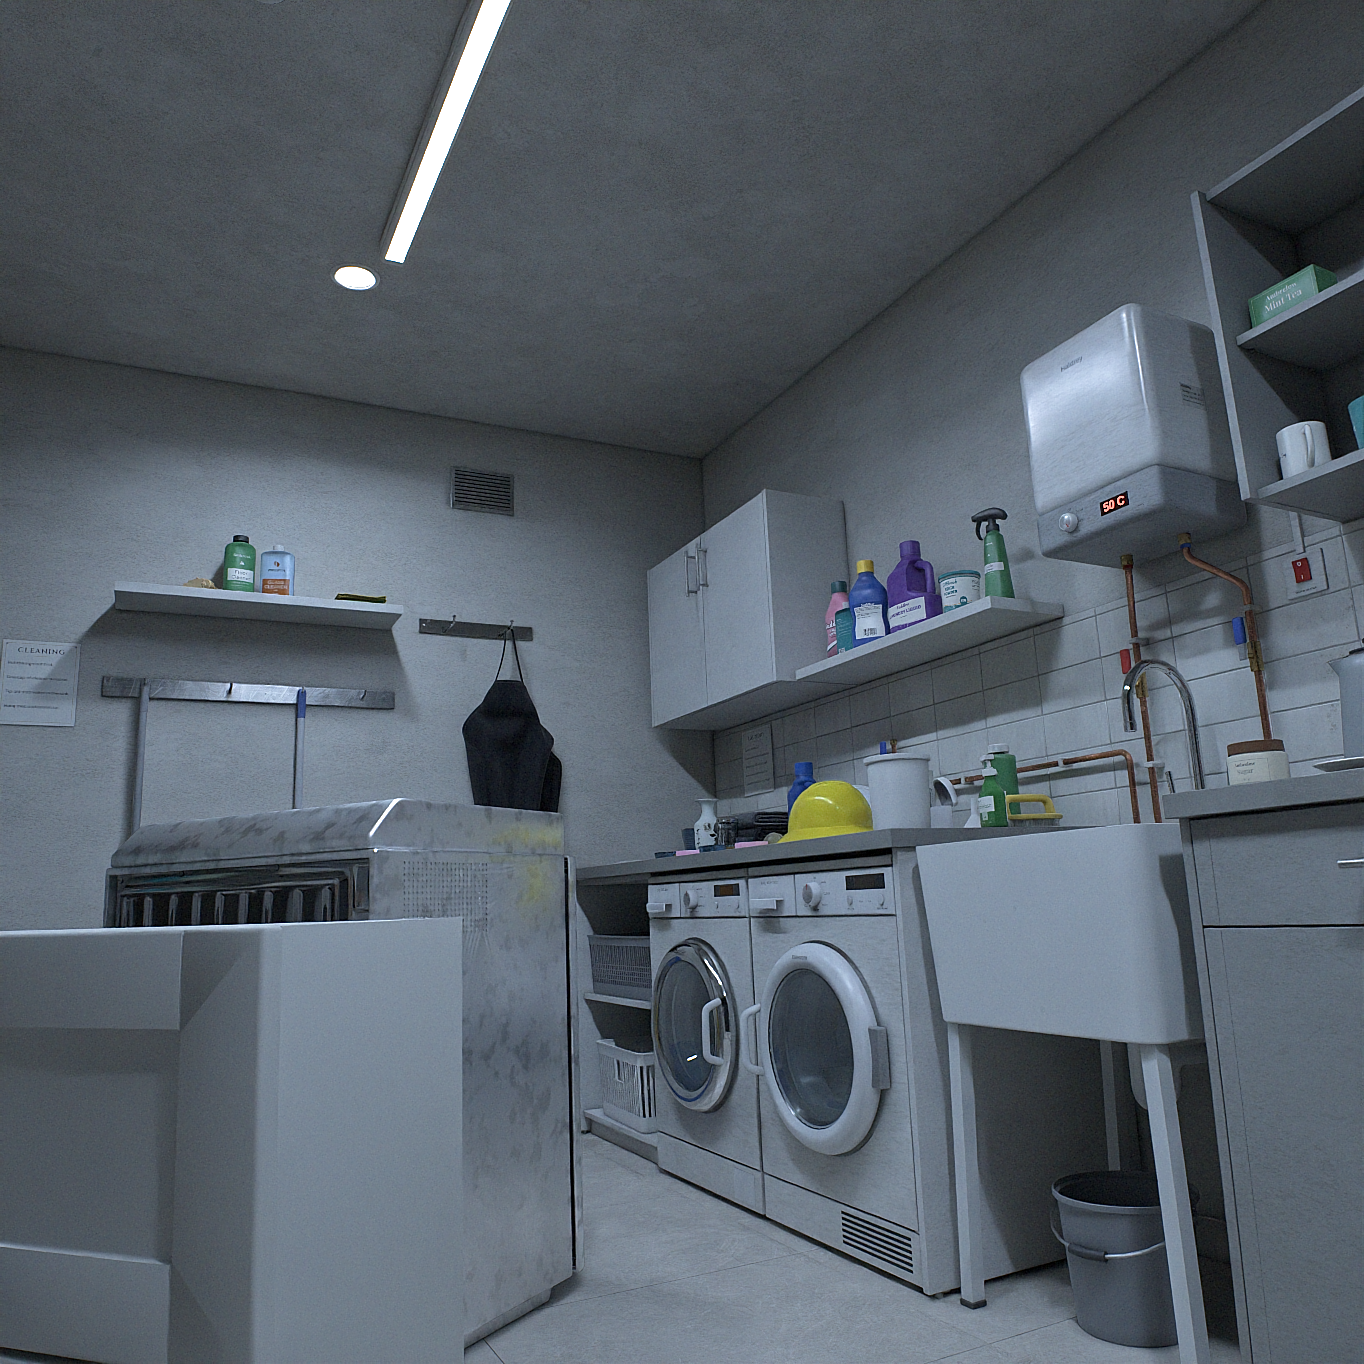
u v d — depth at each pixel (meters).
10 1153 0.983
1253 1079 1.475
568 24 2.198
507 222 2.844
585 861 3.856
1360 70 1.992
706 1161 2.808
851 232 2.950
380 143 2.521
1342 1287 1.339
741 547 3.476
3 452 3.254
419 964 1.164
